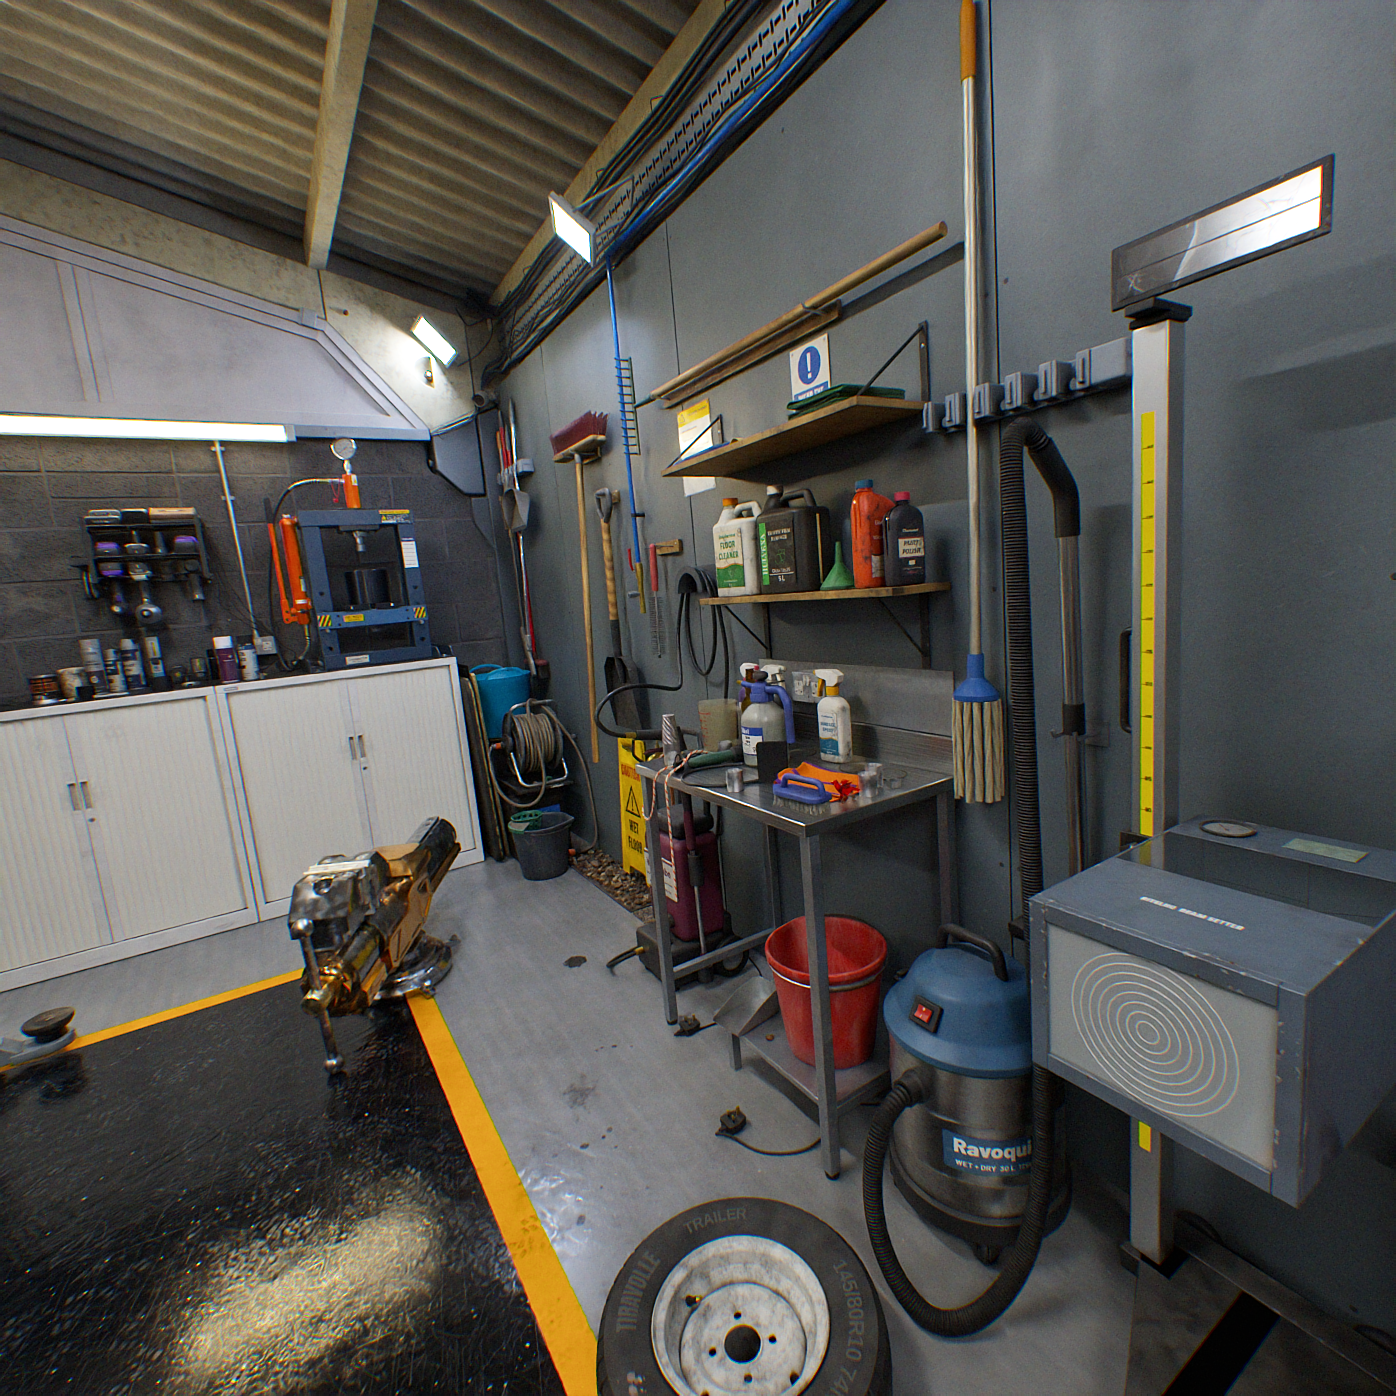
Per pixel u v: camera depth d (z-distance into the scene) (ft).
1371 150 3.084
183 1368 4.224
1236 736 3.860
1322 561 3.438
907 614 5.674
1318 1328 3.637
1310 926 2.582
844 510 6.084
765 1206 4.429
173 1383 4.145
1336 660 3.451
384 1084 6.619
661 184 7.564
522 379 11.895
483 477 13.191
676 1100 6.079
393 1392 3.994
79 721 9.247
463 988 8.168
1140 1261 4.059
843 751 6.082
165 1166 5.839
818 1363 3.540
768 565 6.228
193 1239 5.114
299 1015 7.906
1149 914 2.766
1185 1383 3.450
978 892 5.503
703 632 8.308
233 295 10.967
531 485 12.303
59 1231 5.286
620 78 7.700
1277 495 3.547
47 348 9.957
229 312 10.976
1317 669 3.519
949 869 5.538
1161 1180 3.950
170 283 10.573
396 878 8.203
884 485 5.670
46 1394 4.145
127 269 10.304
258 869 10.407
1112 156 3.935
